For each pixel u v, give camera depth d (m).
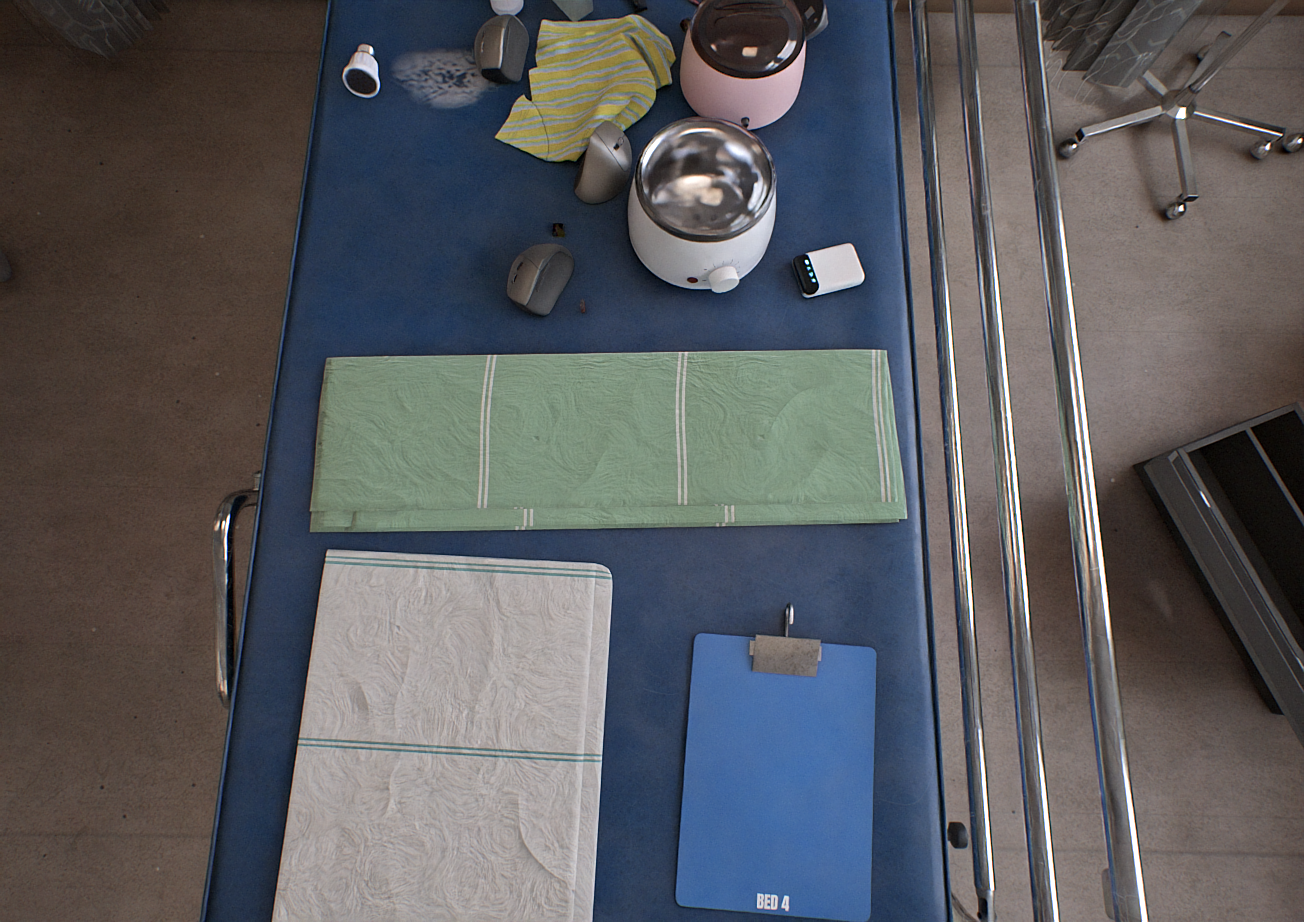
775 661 0.892
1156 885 1.520
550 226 1.024
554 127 1.054
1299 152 1.911
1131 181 1.888
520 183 1.038
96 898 1.492
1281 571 1.632
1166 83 1.955
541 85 1.067
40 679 1.586
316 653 0.887
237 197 1.851
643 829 0.856
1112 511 1.695
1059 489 1.705
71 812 1.527
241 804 0.858
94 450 1.701
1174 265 1.837
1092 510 0.682
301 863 0.835
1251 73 1.964
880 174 1.056
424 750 0.865
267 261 1.813
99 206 1.841
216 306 1.785
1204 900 1.515
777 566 0.926
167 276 1.801
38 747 1.555
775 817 0.857
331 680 0.881
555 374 0.964
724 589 0.919
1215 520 1.529
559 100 1.066
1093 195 1.878
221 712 1.575
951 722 1.588
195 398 1.732
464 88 1.077
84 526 1.661
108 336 1.764
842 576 0.926
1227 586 1.293
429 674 0.884
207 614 1.621
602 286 1.006
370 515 0.923
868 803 0.861
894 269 1.022
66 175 1.860
